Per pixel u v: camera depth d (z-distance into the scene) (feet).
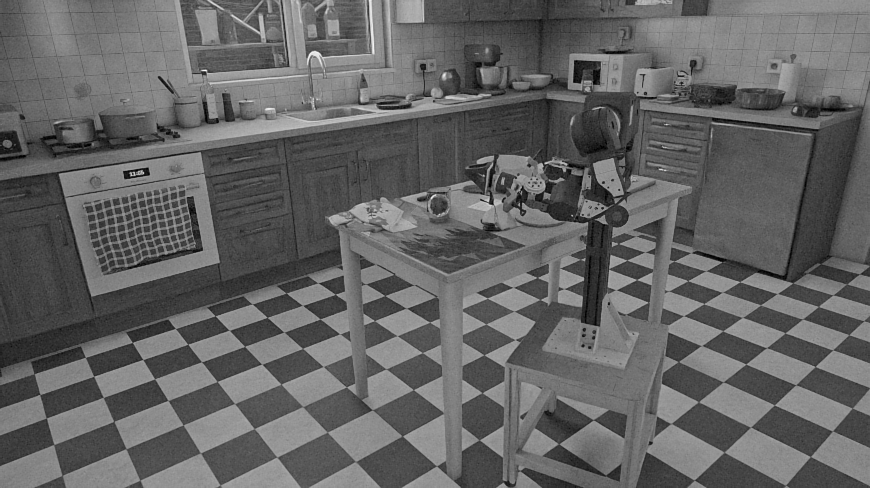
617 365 5.536
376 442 6.937
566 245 6.513
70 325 9.009
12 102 9.153
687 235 12.366
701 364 8.313
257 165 10.020
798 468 6.389
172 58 10.438
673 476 6.320
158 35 10.199
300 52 12.160
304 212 10.842
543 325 6.347
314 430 7.166
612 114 4.721
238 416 7.454
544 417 7.297
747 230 10.999
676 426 7.086
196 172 9.265
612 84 13.209
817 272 11.123
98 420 7.443
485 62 13.596
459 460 6.292
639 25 13.828
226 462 6.679
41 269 8.379
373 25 13.074
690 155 11.659
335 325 9.619
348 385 8.032
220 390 7.991
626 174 5.626
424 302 10.324
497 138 13.560
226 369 8.472
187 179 9.205
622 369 5.517
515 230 6.302
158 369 8.513
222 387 8.059
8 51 8.956
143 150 8.695
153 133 9.527
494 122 13.343
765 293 10.348
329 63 12.641
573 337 6.034
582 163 5.966
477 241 6.011
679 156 11.844
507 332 9.280
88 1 9.431
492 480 6.328
